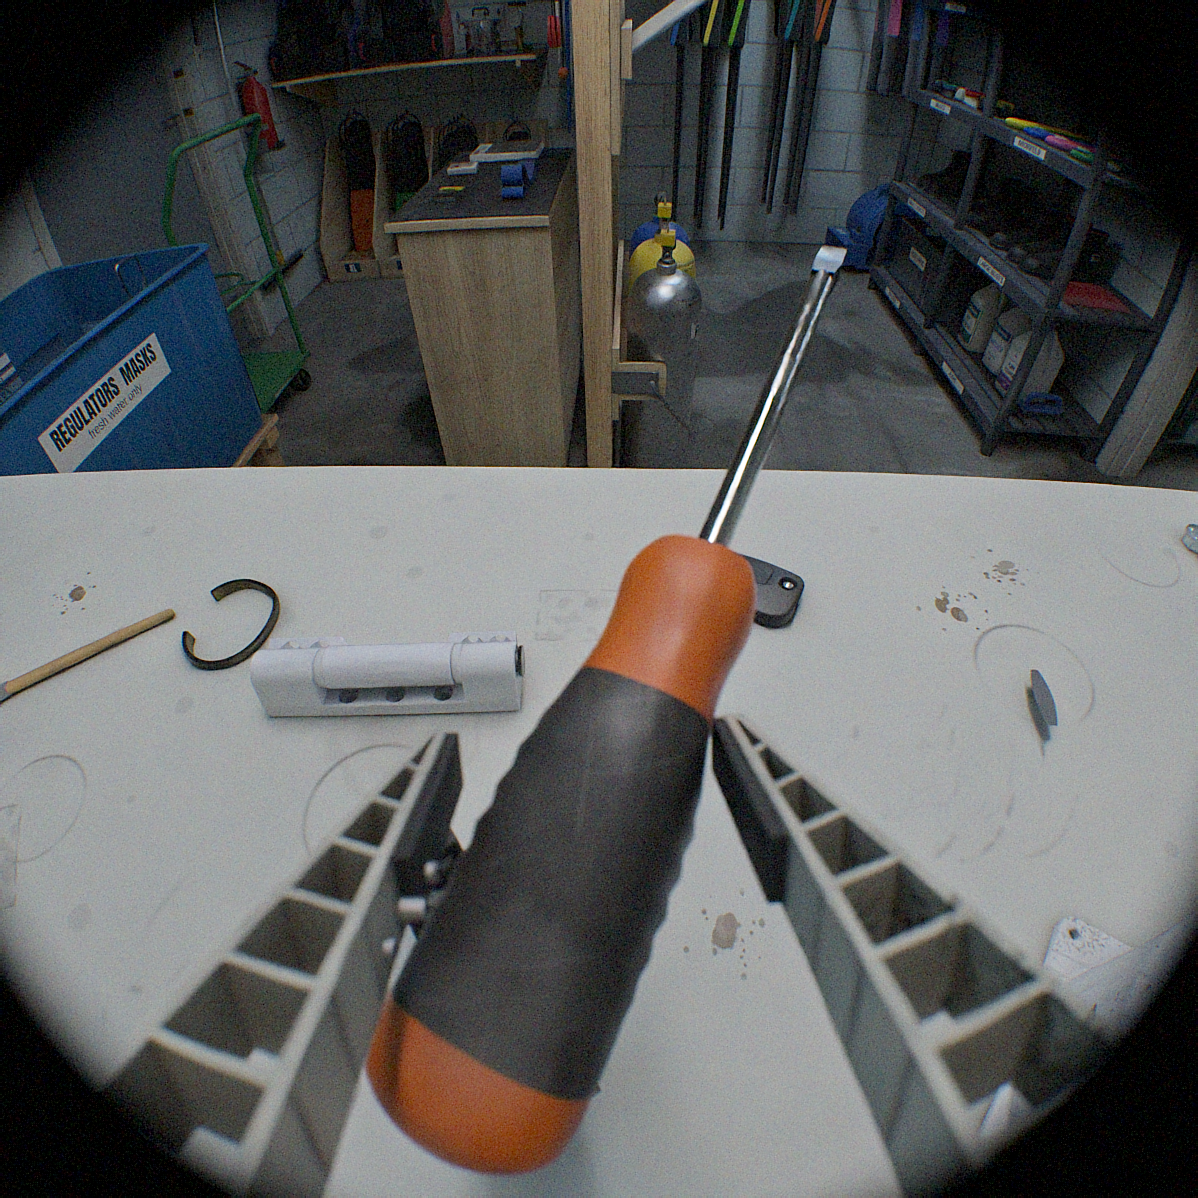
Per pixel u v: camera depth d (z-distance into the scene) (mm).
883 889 61
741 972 238
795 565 394
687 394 1601
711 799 290
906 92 2480
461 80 2920
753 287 2969
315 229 3143
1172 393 1630
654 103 2962
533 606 377
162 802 293
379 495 458
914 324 2449
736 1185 187
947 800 283
